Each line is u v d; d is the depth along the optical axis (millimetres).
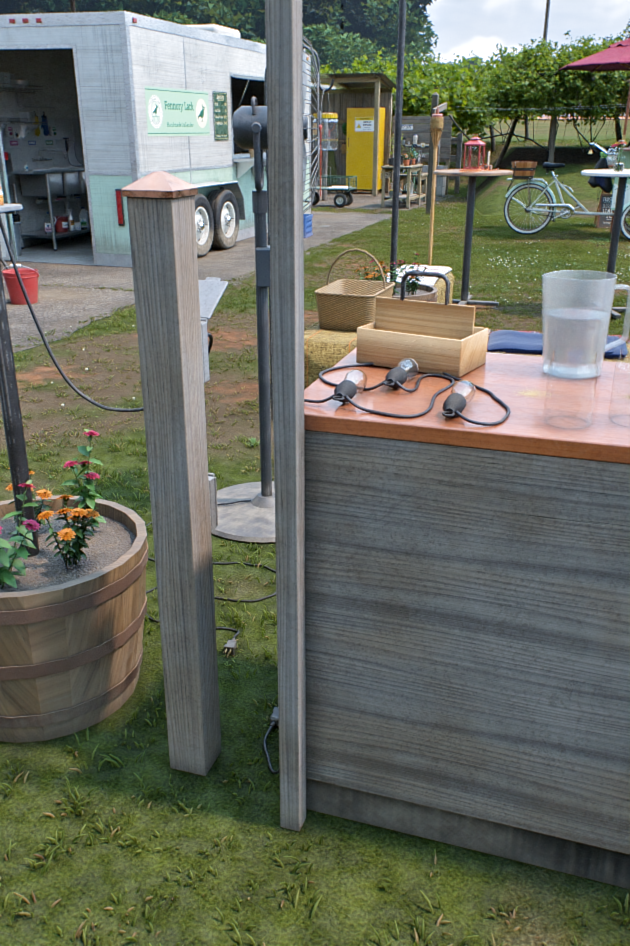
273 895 1674
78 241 11175
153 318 1602
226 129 10592
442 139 18668
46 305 7182
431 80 20806
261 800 1906
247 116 2757
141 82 8661
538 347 4182
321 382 1712
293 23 1263
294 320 1421
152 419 1681
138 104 8652
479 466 1461
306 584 1654
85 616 1990
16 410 2010
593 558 1456
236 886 1693
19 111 10203
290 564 1592
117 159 8784
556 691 1568
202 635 1860
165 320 1596
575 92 16118
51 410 4530
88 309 7034
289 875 1717
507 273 8794
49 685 2019
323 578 1637
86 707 2100
